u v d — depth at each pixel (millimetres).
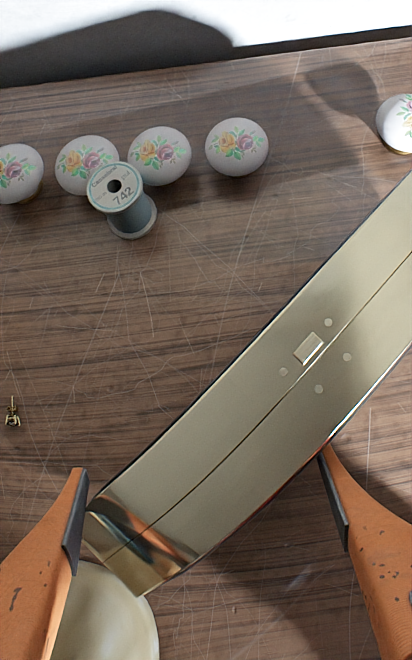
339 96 337
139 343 275
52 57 356
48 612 115
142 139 297
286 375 170
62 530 138
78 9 320
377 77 343
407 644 98
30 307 285
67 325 280
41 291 289
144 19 335
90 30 338
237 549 227
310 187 310
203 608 213
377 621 107
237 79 347
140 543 149
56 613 119
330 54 352
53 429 257
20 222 308
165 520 151
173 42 357
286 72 347
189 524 150
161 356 272
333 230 298
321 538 228
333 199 306
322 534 229
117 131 333
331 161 317
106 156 294
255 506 153
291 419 164
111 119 337
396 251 187
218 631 209
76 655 186
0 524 231
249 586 217
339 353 173
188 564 144
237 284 287
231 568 222
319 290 182
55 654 184
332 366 171
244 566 223
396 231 190
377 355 172
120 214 272
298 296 181
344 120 329
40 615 112
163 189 313
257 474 157
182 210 307
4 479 243
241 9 337
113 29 339
